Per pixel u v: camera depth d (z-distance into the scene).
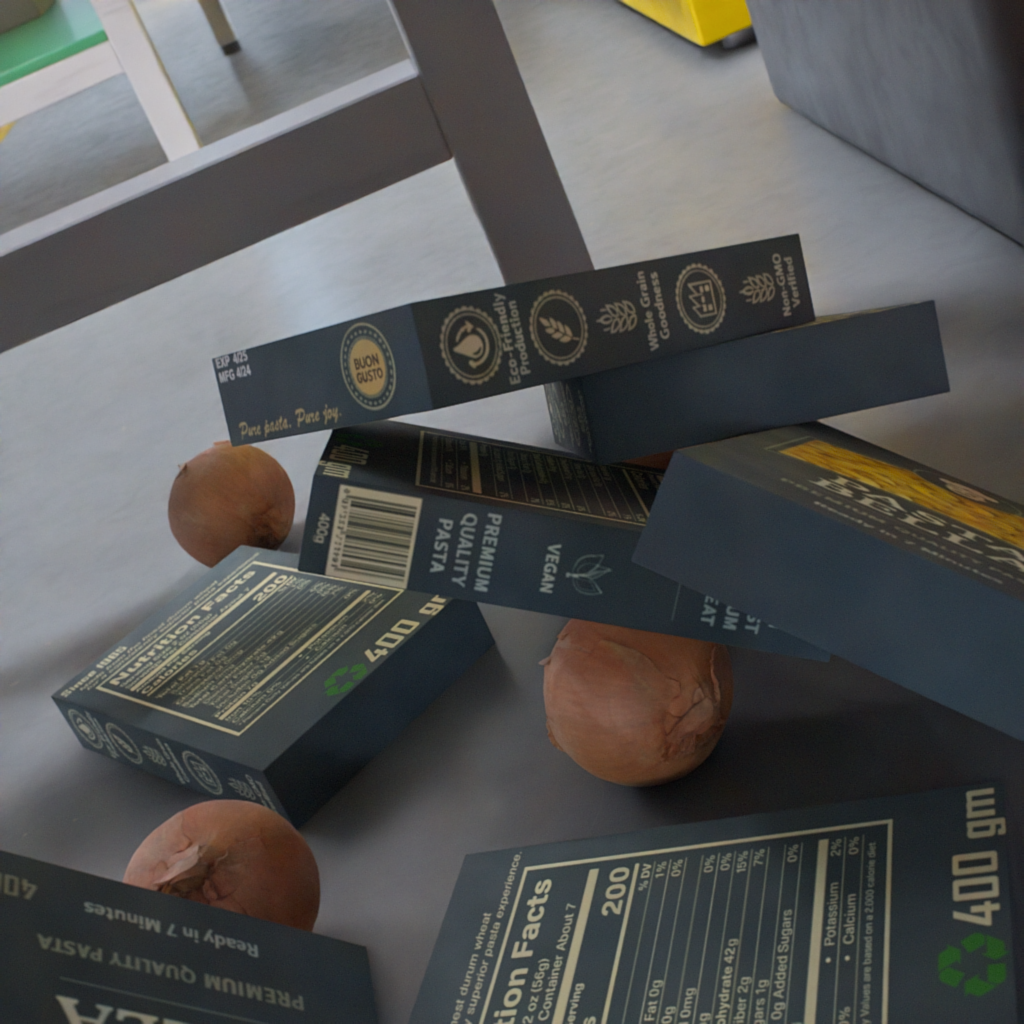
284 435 0.575
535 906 0.530
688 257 0.576
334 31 2.596
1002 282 0.880
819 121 1.203
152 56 1.641
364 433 0.627
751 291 0.596
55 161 2.532
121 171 2.228
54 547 1.080
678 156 1.305
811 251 1.023
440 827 0.647
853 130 1.121
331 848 0.663
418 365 0.502
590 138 1.454
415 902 0.612
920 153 0.997
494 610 0.781
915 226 0.994
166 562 0.985
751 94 1.379
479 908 0.540
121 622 0.934
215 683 0.749
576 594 0.550
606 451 0.583
